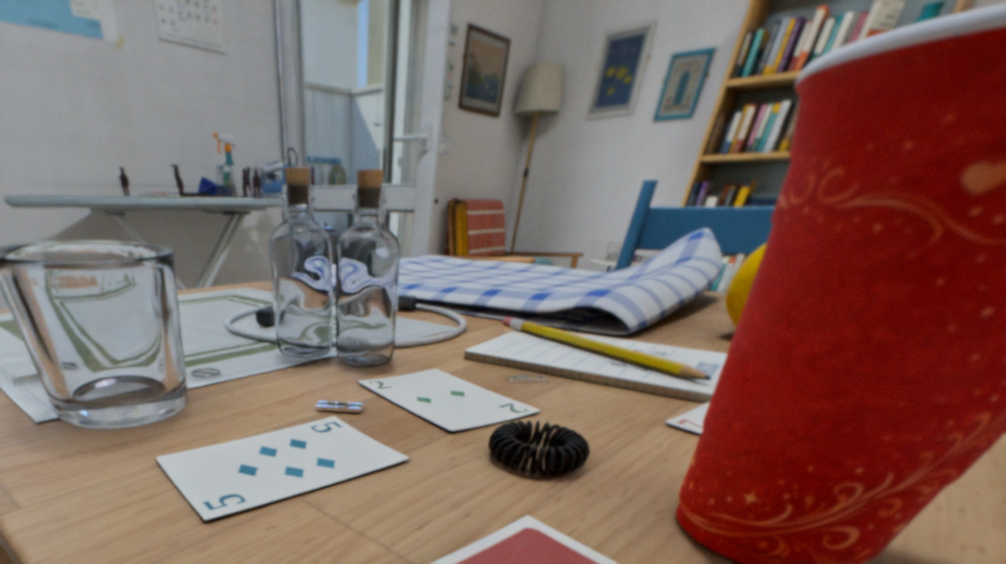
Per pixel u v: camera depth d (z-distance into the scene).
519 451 0.185
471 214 3.183
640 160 3.072
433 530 0.156
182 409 0.248
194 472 0.188
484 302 0.451
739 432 0.129
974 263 0.088
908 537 0.154
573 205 3.431
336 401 0.259
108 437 0.218
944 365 0.097
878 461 0.111
